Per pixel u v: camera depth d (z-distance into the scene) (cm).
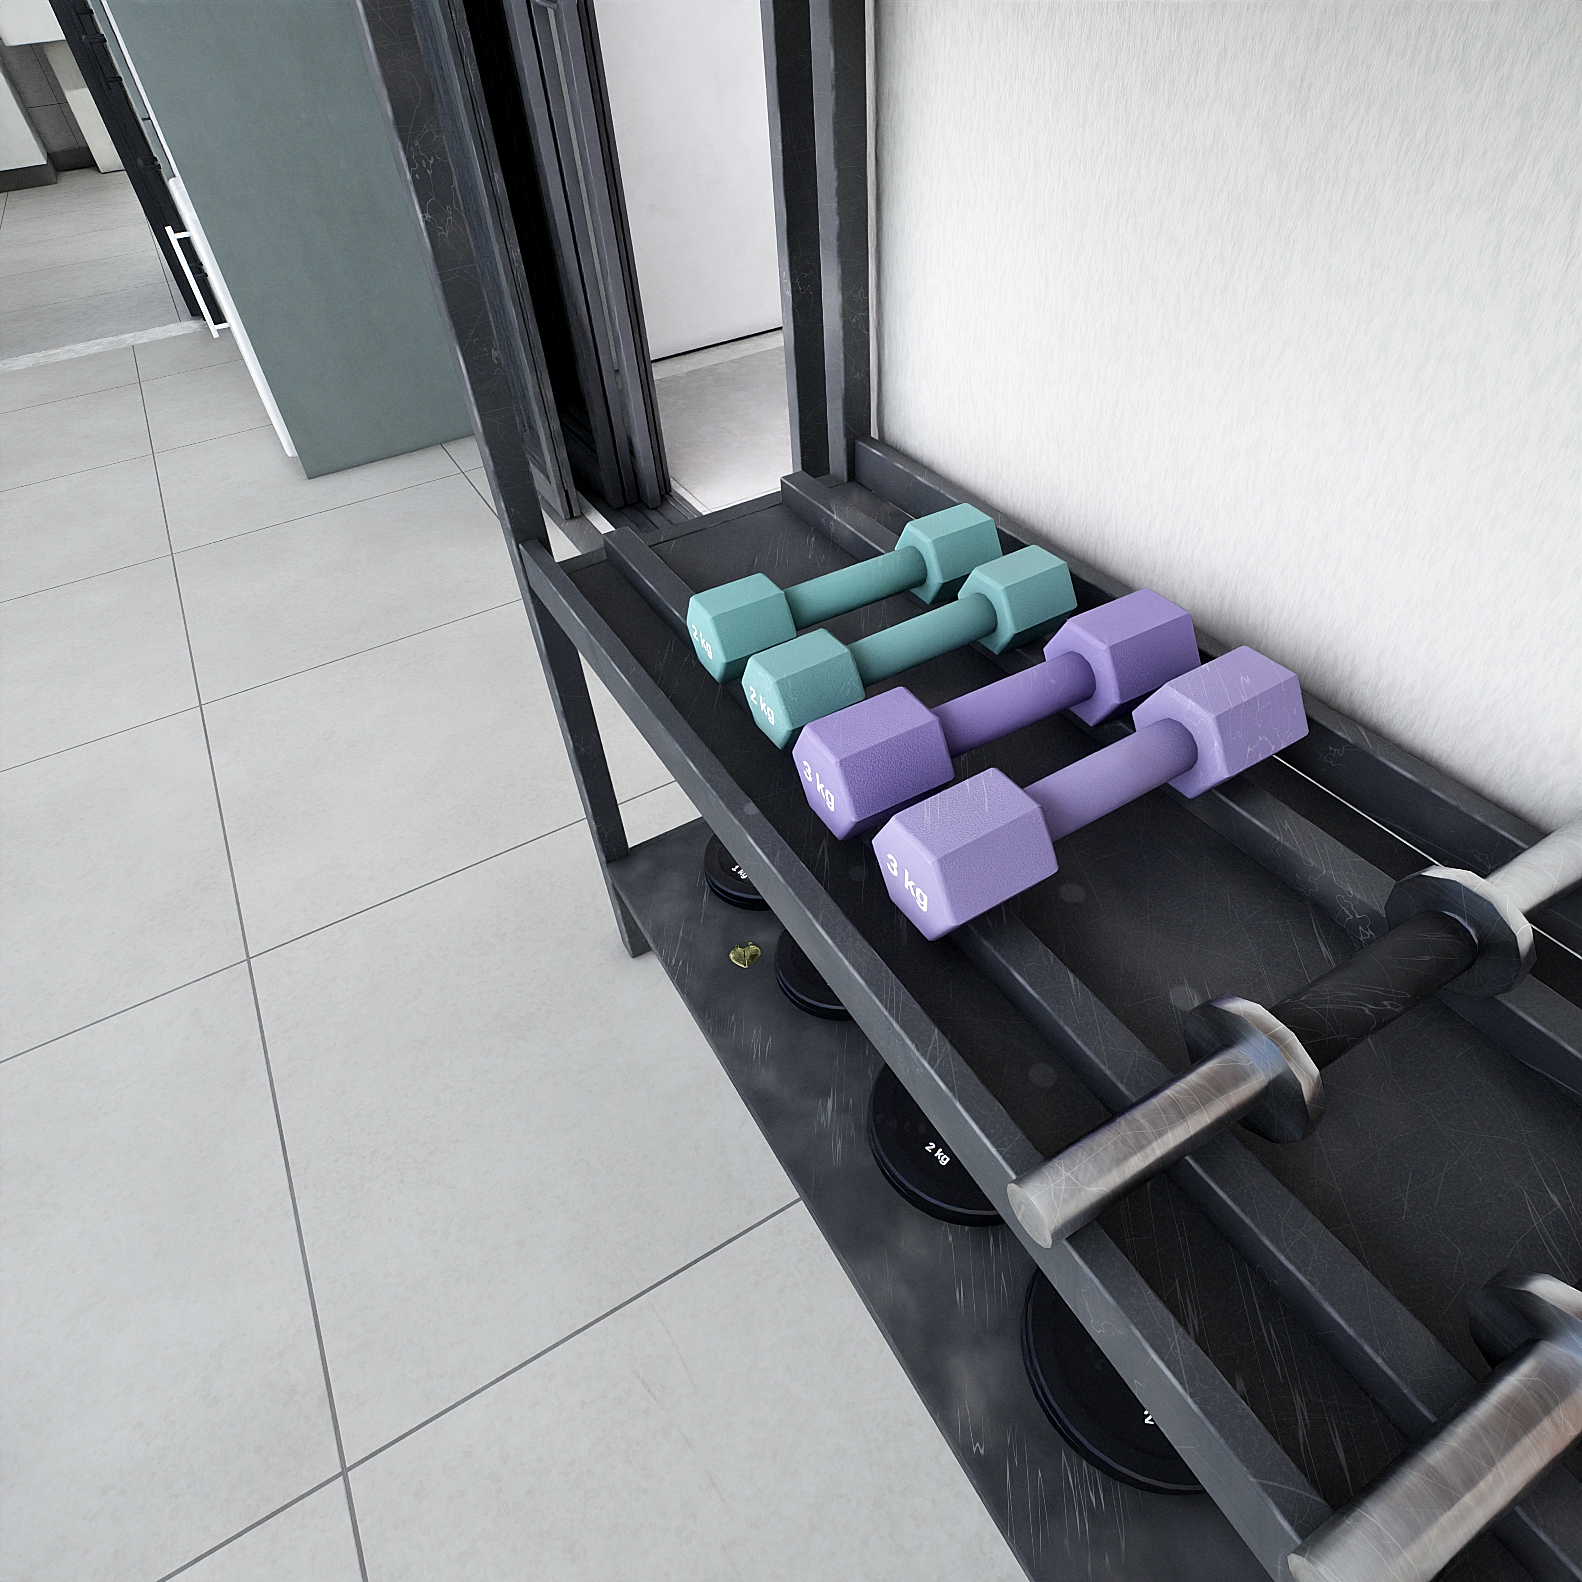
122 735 153.3
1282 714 51.8
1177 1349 32.8
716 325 263.1
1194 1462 33.0
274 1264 90.6
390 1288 88.3
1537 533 45.4
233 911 123.9
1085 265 62.5
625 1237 90.2
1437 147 43.0
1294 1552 27.5
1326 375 51.3
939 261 74.5
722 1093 100.4
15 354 305.2
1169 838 55.2
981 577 62.9
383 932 119.6
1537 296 41.9
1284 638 60.0
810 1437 77.6
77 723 156.5
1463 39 40.7
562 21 144.6
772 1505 74.5
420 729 149.1
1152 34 52.6
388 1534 74.8
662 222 241.5
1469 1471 27.8
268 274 195.3
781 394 238.1
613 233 163.8
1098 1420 60.7
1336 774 56.1
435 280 65.3
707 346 265.2
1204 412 58.8
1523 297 42.3
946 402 80.4
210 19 170.8
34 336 318.3
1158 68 53.0
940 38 65.9
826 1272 86.7
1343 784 55.9
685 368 255.7
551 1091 101.9
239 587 185.7
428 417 225.3
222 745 149.6
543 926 118.5
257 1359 84.6
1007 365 72.4
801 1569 71.5
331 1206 94.3
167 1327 87.1
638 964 113.3
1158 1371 32.8
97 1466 79.5
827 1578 71.1
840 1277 86.3
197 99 175.7
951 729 53.4
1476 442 46.2
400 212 200.4
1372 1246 38.5
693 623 64.3
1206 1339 36.5
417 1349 84.4
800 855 56.2
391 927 120.1
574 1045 105.8
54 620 181.3
